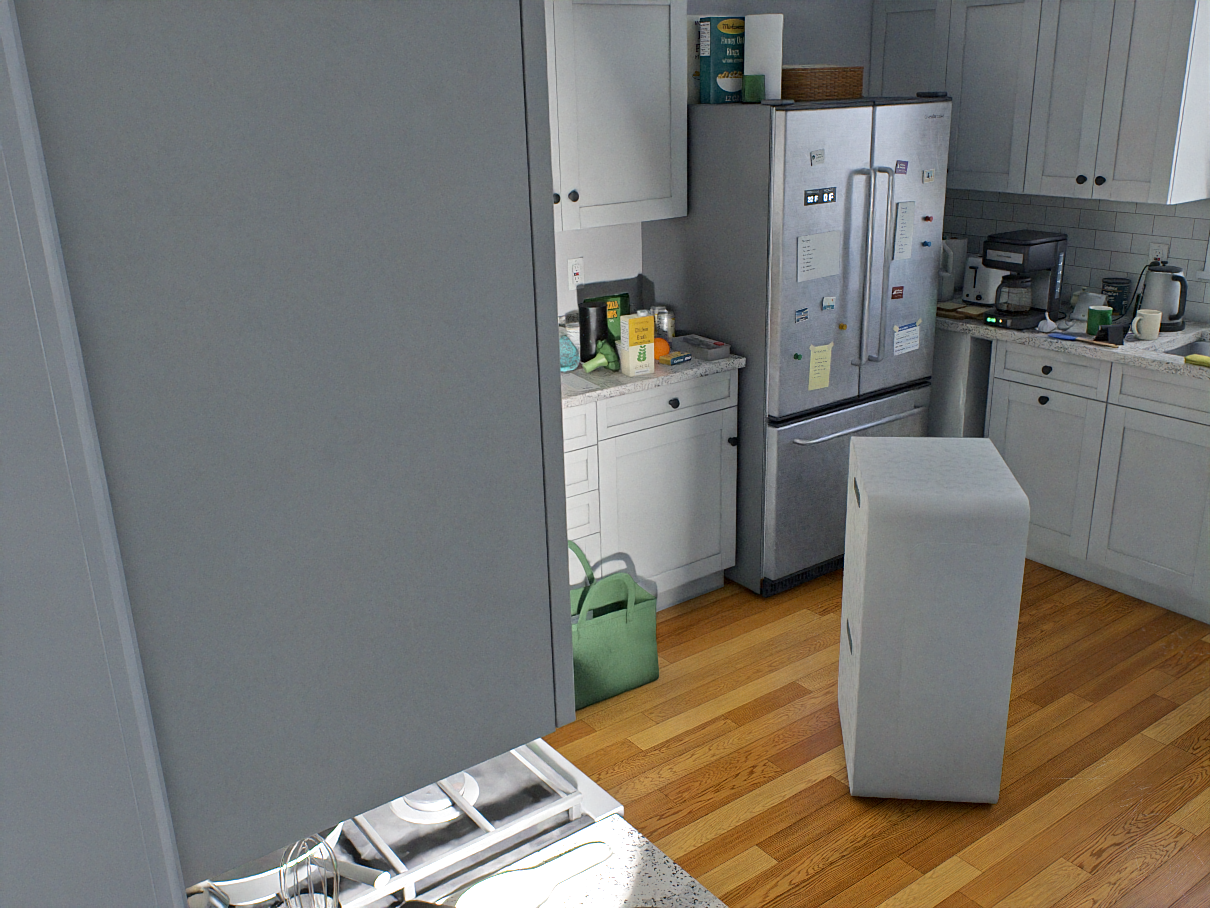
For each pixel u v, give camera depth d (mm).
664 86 3668
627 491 3672
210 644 657
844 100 3754
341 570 697
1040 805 2884
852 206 3694
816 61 4481
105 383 584
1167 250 4130
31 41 524
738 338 3812
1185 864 2658
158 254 583
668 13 3603
